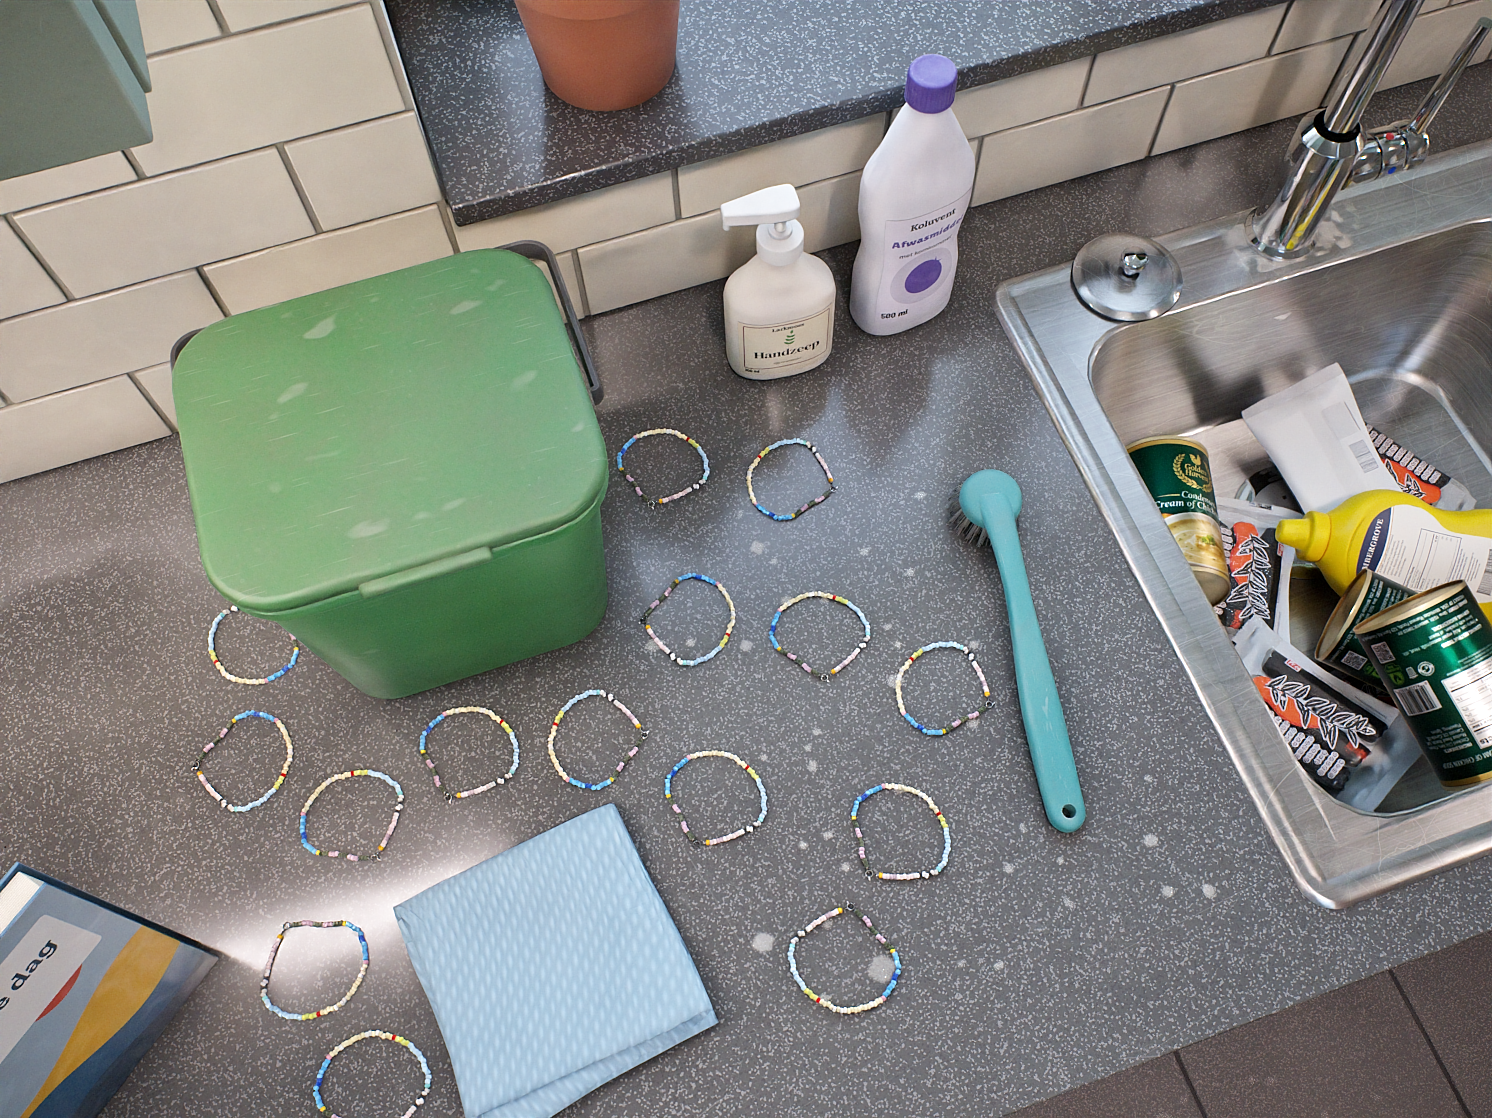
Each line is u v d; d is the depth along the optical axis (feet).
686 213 2.981
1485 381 3.584
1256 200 3.321
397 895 2.587
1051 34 2.821
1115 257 3.208
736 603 2.853
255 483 2.243
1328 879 2.559
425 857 2.619
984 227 3.299
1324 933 2.521
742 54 2.812
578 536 2.361
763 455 3.007
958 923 2.543
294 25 2.238
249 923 2.568
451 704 2.761
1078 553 2.891
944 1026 2.459
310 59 2.305
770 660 2.792
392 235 2.738
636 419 3.066
